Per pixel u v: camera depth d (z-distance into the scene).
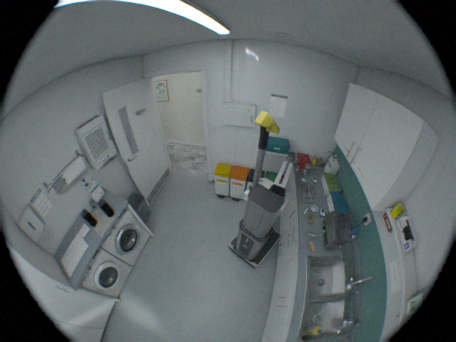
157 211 2.299
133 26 0.449
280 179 1.102
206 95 1.847
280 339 0.510
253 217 1.034
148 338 0.654
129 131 1.705
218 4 0.397
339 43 0.605
